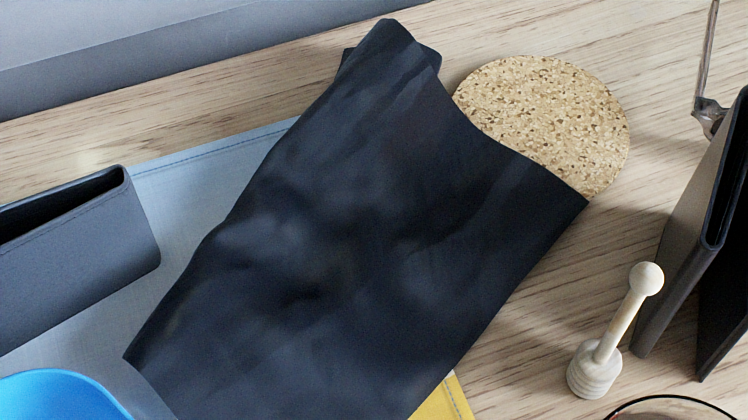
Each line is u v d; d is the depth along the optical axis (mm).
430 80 468
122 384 406
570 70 503
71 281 403
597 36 524
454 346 417
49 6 458
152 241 421
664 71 511
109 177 382
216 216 454
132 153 476
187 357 385
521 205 448
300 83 502
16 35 460
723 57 517
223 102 494
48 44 473
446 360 413
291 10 569
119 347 416
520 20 530
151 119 487
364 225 437
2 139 479
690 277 347
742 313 363
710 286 419
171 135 482
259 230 422
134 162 473
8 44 462
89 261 400
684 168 476
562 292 437
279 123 485
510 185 455
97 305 427
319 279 420
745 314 359
